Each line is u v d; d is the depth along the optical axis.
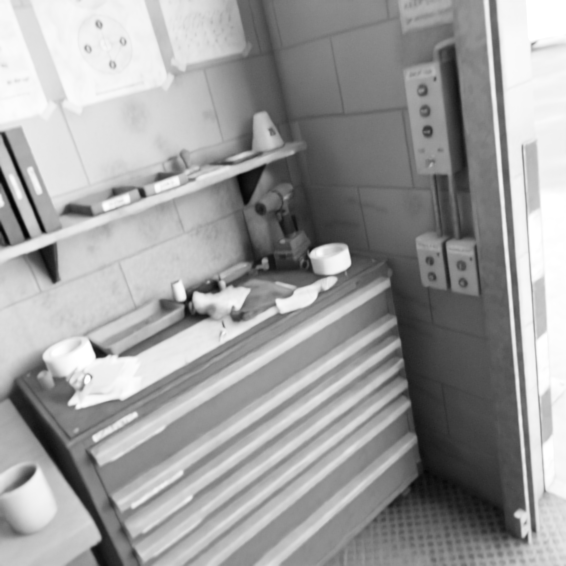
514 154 1.409
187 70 1.607
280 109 1.836
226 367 1.299
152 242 1.625
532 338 1.633
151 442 1.204
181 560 1.265
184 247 1.694
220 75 1.676
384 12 1.400
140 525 1.181
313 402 1.453
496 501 1.846
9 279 1.397
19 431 1.264
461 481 1.947
